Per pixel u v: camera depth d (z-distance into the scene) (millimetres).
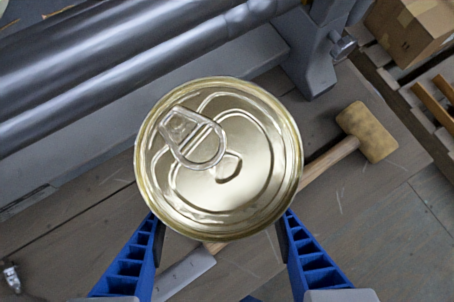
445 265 1317
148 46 322
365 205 509
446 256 1327
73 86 313
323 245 1305
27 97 289
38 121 331
